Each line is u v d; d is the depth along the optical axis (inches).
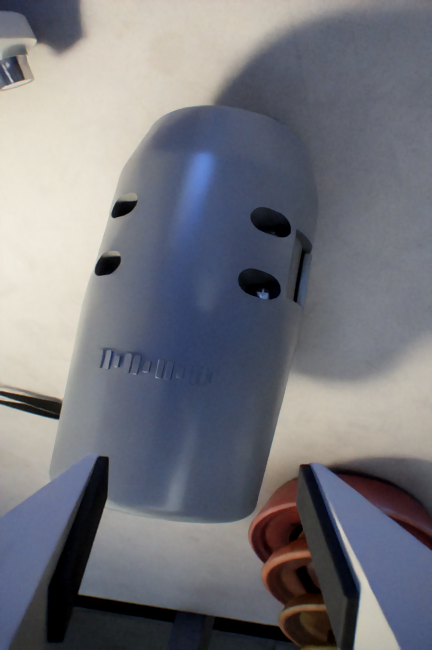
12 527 2.84
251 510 6.14
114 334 6.01
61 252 11.27
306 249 7.50
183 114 7.09
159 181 6.54
